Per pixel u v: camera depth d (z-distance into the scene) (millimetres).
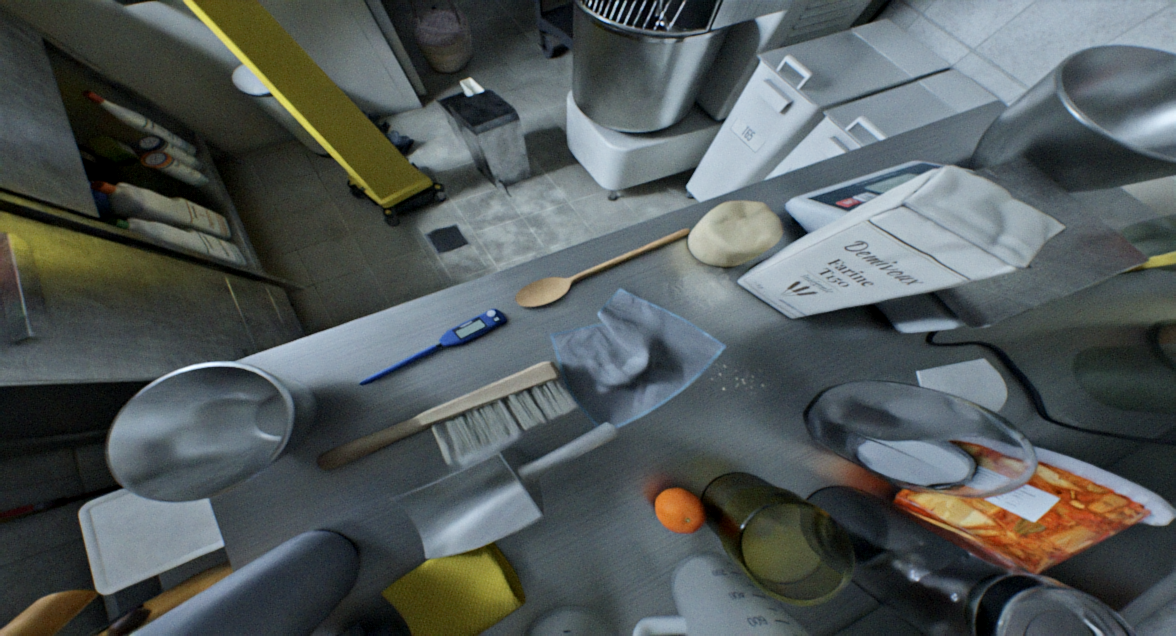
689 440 310
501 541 280
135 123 1045
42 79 790
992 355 348
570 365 327
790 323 351
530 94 1624
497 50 1711
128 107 1144
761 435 314
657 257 370
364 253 1325
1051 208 300
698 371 329
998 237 176
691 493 278
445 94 1604
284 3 1045
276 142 1462
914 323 317
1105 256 286
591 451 304
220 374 266
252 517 278
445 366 323
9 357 487
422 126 1537
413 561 273
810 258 259
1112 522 210
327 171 1441
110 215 1003
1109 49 334
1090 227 295
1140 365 350
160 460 243
